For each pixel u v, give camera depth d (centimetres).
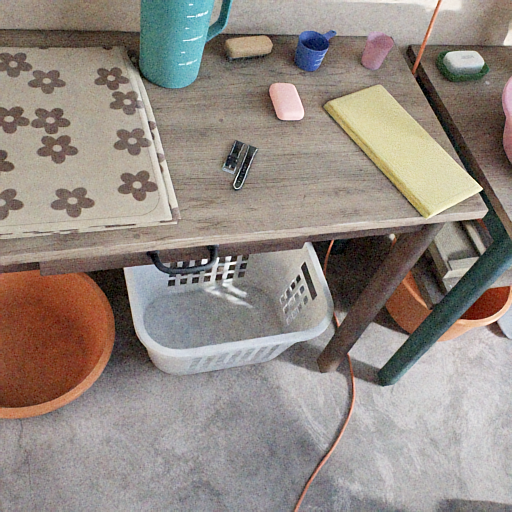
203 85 118.8
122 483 150.0
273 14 129.1
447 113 135.3
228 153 110.5
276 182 109.3
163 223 98.5
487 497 169.4
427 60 143.9
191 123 112.5
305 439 166.7
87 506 145.5
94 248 93.7
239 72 123.3
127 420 158.6
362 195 112.3
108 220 95.0
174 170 105.5
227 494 154.2
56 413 155.6
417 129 124.7
